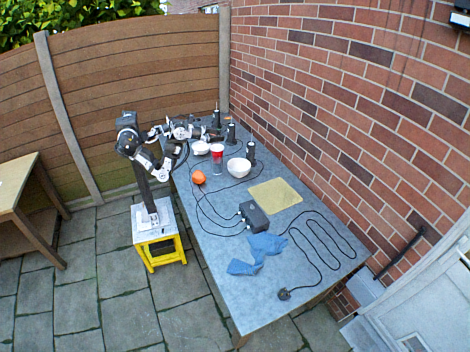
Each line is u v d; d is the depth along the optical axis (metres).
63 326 1.140
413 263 0.698
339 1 0.709
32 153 1.486
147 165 0.928
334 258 0.881
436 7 0.375
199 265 1.686
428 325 0.764
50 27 1.482
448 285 0.676
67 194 1.920
